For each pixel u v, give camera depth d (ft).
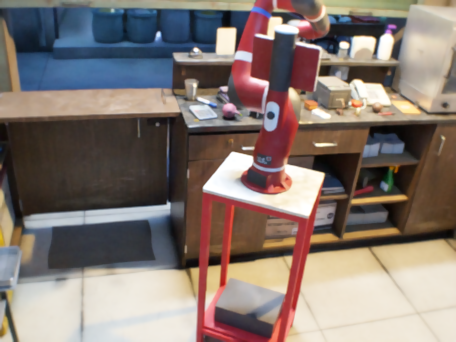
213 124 7.583
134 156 9.348
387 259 9.719
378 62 9.255
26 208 9.329
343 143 8.381
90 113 7.602
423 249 10.105
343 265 9.452
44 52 20.388
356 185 9.992
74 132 8.780
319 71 9.476
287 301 6.329
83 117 7.579
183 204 8.350
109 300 8.138
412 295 8.823
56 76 17.793
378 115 8.515
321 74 9.522
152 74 18.755
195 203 8.248
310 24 6.467
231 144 7.730
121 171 9.445
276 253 9.616
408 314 8.381
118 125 8.932
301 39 7.438
